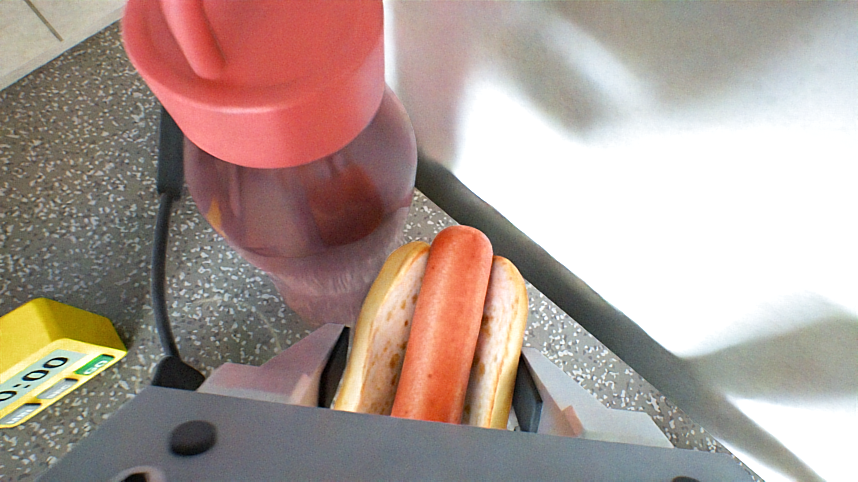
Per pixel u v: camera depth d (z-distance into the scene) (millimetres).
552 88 204
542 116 222
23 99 319
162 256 247
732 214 184
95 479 54
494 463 67
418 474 63
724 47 140
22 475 236
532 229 308
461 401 118
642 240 236
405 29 247
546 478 66
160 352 264
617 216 236
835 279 171
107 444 60
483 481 63
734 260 201
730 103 152
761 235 181
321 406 111
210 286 281
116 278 278
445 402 114
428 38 239
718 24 137
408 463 65
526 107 225
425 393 114
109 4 343
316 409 75
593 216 250
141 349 264
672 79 160
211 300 278
